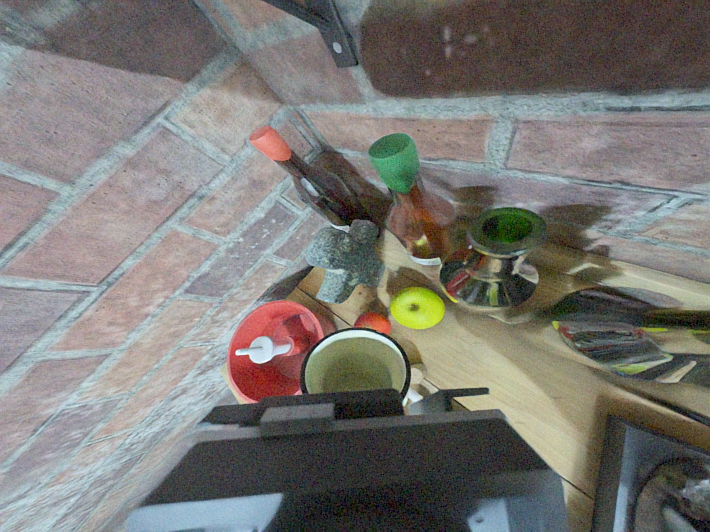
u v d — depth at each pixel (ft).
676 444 0.656
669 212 0.560
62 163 0.643
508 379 0.943
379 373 0.708
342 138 0.980
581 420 0.814
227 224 1.077
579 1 0.315
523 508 0.185
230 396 1.974
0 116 0.540
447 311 1.156
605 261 0.846
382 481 0.167
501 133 0.575
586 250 0.888
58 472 1.205
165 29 0.635
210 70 0.745
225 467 0.184
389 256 1.439
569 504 0.742
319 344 0.566
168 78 0.691
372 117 0.762
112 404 1.202
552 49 0.375
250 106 0.872
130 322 1.023
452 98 0.554
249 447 0.204
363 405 0.249
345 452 0.194
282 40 0.638
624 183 0.545
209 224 1.019
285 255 1.461
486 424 0.221
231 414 0.252
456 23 0.404
